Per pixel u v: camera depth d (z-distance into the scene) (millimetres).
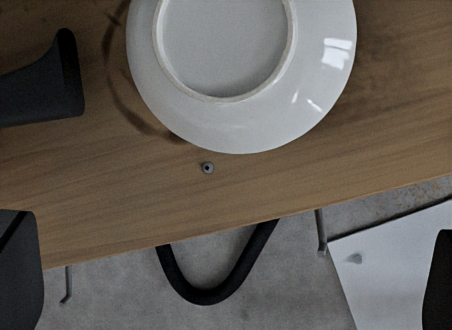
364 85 363
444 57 347
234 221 397
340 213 1244
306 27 277
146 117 407
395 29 354
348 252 1235
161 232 413
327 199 377
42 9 422
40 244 443
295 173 381
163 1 289
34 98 380
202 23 289
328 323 1275
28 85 381
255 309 1320
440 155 354
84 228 430
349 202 1236
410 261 1199
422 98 354
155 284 1384
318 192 378
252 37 283
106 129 416
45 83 377
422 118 355
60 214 435
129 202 417
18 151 440
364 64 362
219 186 397
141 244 418
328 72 283
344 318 1264
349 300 1244
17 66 433
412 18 350
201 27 290
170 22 294
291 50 274
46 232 440
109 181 420
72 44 386
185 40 293
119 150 415
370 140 366
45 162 434
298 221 1271
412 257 1197
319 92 286
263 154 386
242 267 1283
